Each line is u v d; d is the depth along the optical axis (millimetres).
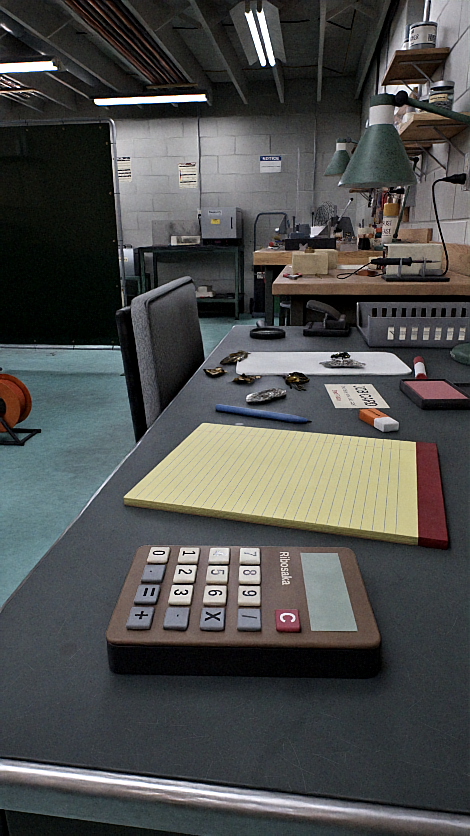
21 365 4394
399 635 345
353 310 1610
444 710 291
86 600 381
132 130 6592
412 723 284
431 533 444
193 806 252
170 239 6900
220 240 6411
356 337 1300
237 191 6644
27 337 4232
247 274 6927
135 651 312
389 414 757
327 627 317
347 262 2402
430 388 827
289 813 246
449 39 2135
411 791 249
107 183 3806
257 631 315
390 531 449
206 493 517
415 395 798
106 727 283
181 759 266
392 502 496
